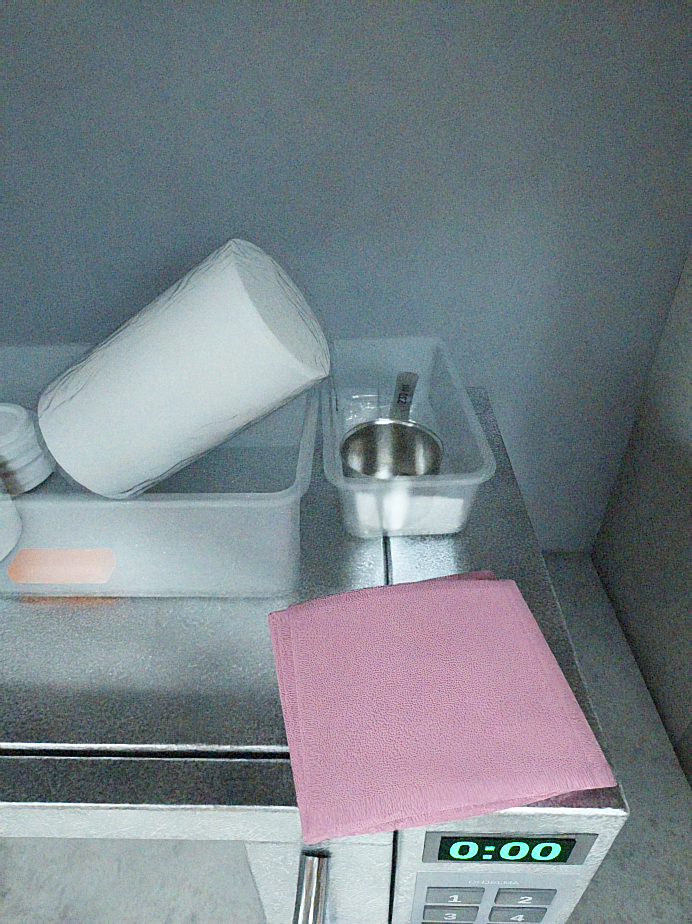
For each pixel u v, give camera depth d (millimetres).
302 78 553
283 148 588
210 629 387
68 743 328
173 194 616
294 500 489
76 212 629
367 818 282
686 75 544
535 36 530
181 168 601
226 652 372
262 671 361
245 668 363
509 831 306
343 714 323
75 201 622
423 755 304
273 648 370
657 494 708
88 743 327
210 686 353
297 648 360
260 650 373
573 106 561
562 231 629
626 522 792
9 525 442
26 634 387
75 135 585
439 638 360
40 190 617
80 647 378
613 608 834
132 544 452
